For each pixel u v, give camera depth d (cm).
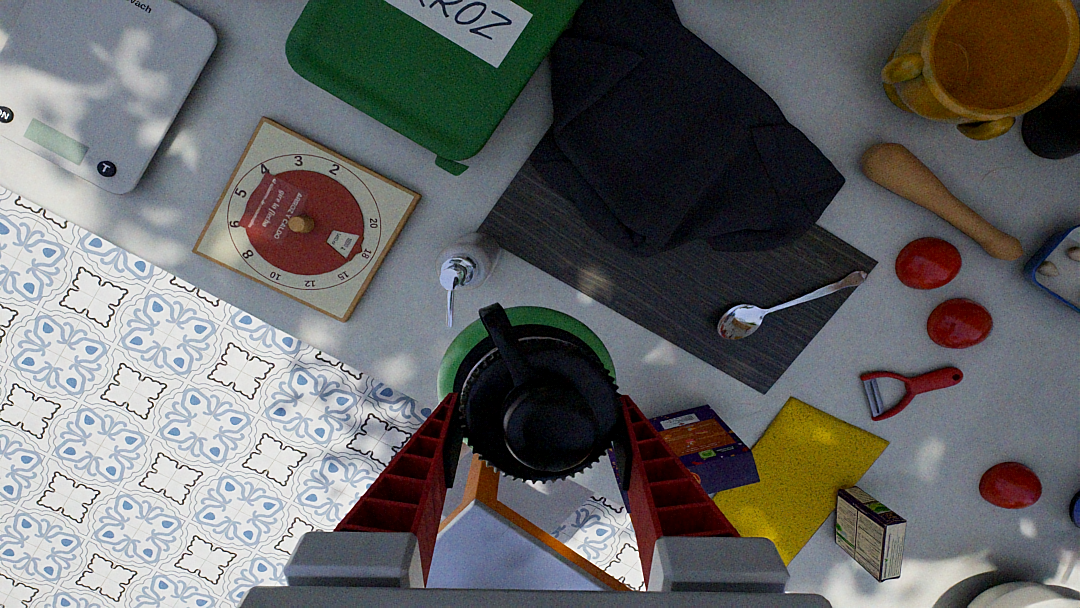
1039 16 48.6
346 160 56.7
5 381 139.5
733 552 11.4
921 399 64.2
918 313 62.0
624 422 16.9
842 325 62.2
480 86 46.4
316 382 140.5
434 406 63.8
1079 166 58.8
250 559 150.9
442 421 16.6
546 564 65.2
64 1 52.8
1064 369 63.6
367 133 57.3
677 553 11.4
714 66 55.3
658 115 56.4
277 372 139.8
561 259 60.0
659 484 13.9
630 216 55.3
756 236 58.2
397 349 62.2
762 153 57.6
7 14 54.6
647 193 55.5
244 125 57.0
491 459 15.9
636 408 17.4
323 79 45.9
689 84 56.1
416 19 45.2
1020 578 69.3
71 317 136.3
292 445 144.0
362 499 13.3
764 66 56.3
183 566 151.2
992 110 48.4
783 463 65.4
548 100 56.8
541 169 56.8
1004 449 65.6
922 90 48.9
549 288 60.9
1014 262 60.9
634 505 15.0
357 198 57.5
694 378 63.3
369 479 146.3
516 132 57.4
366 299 61.0
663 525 13.3
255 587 10.2
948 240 60.3
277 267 58.7
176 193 58.4
